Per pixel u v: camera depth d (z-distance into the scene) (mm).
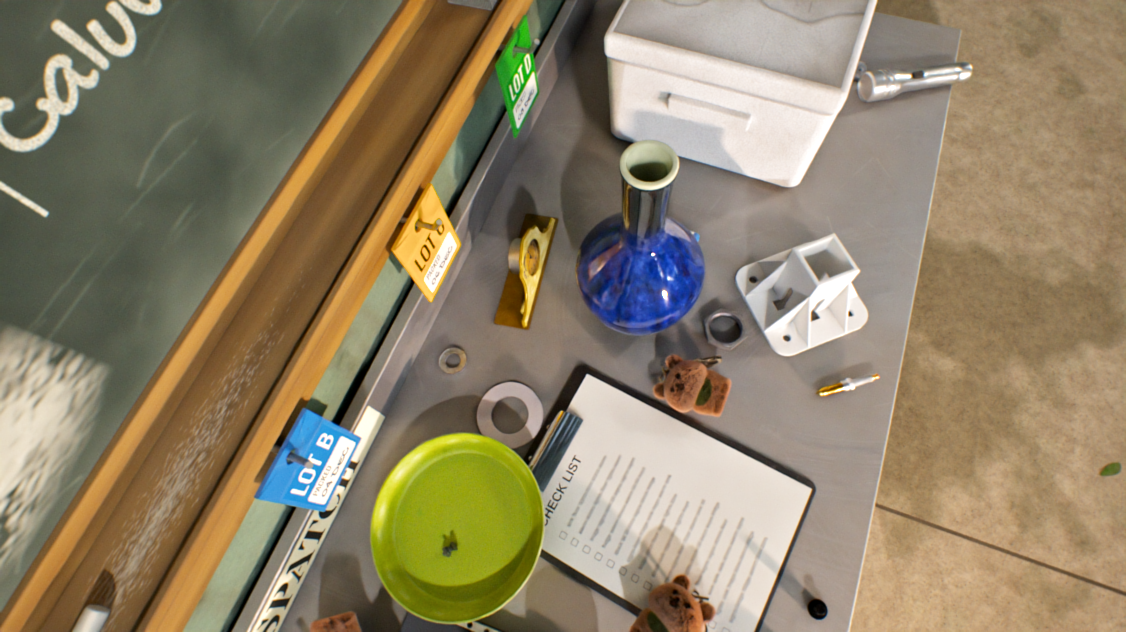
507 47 681
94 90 306
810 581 635
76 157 308
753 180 842
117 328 362
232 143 401
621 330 679
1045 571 1378
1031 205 1758
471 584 652
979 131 1877
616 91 796
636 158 522
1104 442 1478
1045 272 1671
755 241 803
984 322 1629
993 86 1943
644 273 617
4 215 284
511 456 683
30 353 317
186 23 342
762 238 804
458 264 810
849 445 688
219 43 367
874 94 848
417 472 709
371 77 507
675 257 623
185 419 416
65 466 357
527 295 774
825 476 676
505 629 642
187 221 387
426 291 677
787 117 713
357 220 471
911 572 1403
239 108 397
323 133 473
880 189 819
